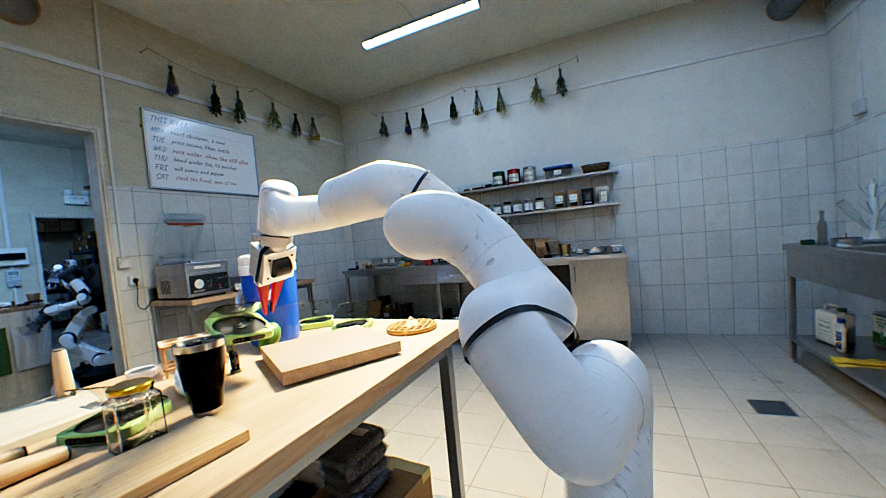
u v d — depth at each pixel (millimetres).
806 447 1631
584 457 278
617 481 343
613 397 289
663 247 3510
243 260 1130
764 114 3083
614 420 275
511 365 310
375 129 4763
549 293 356
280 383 813
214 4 2710
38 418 669
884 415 1796
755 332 3251
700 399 2200
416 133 4518
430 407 2480
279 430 591
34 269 4963
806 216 3025
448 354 1228
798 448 1632
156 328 2719
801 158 3004
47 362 3235
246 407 694
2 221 4695
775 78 3026
